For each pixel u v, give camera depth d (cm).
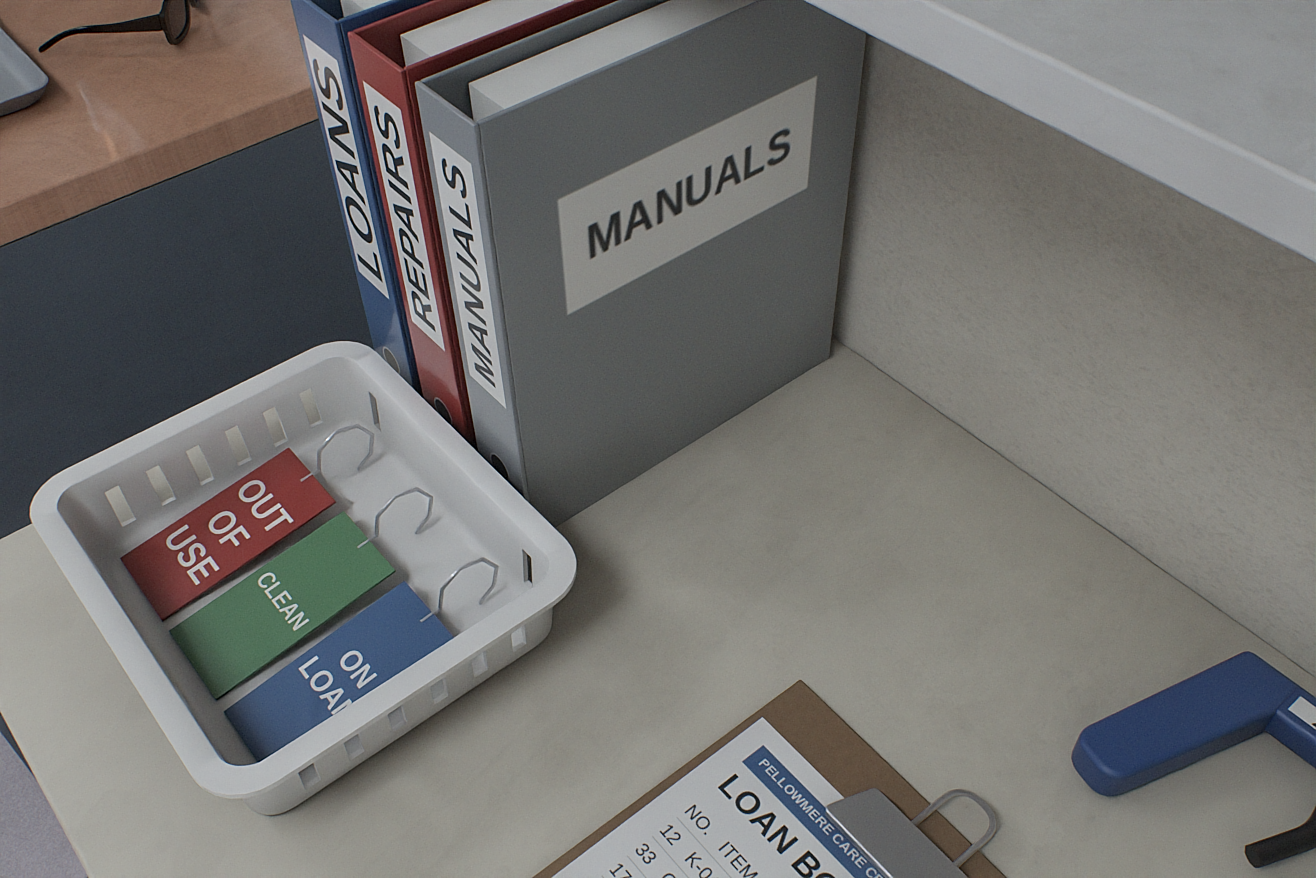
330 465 81.3
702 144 66.5
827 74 70.1
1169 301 65.3
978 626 72.2
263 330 135.3
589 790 65.3
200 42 128.6
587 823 64.1
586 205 63.3
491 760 66.6
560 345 68.1
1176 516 72.2
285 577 73.4
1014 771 65.8
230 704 68.9
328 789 65.6
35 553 76.9
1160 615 72.6
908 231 78.5
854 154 79.0
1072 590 73.9
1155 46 35.1
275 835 63.8
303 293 136.1
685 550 76.4
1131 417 71.3
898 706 68.6
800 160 72.9
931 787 65.2
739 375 81.8
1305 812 64.0
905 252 79.7
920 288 80.2
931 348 82.2
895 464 81.1
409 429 77.2
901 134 74.9
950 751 66.7
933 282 78.9
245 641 71.0
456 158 58.7
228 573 74.1
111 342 123.9
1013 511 78.2
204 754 60.4
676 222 68.7
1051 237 69.5
